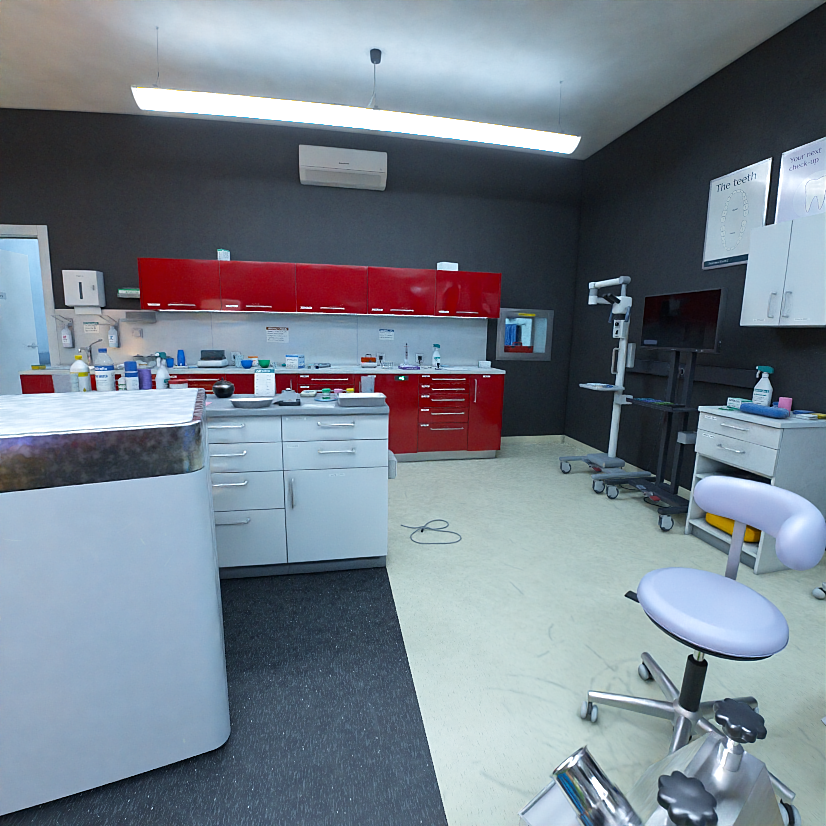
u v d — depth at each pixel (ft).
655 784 2.489
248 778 3.652
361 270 12.535
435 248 13.931
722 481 4.003
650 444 11.627
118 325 12.427
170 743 3.621
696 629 3.370
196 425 3.367
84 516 3.062
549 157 14.131
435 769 3.797
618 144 12.580
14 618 2.952
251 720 4.249
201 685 3.666
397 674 4.932
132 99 10.761
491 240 14.250
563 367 15.617
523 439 15.809
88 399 4.328
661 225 11.023
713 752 2.433
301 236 13.053
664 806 1.861
